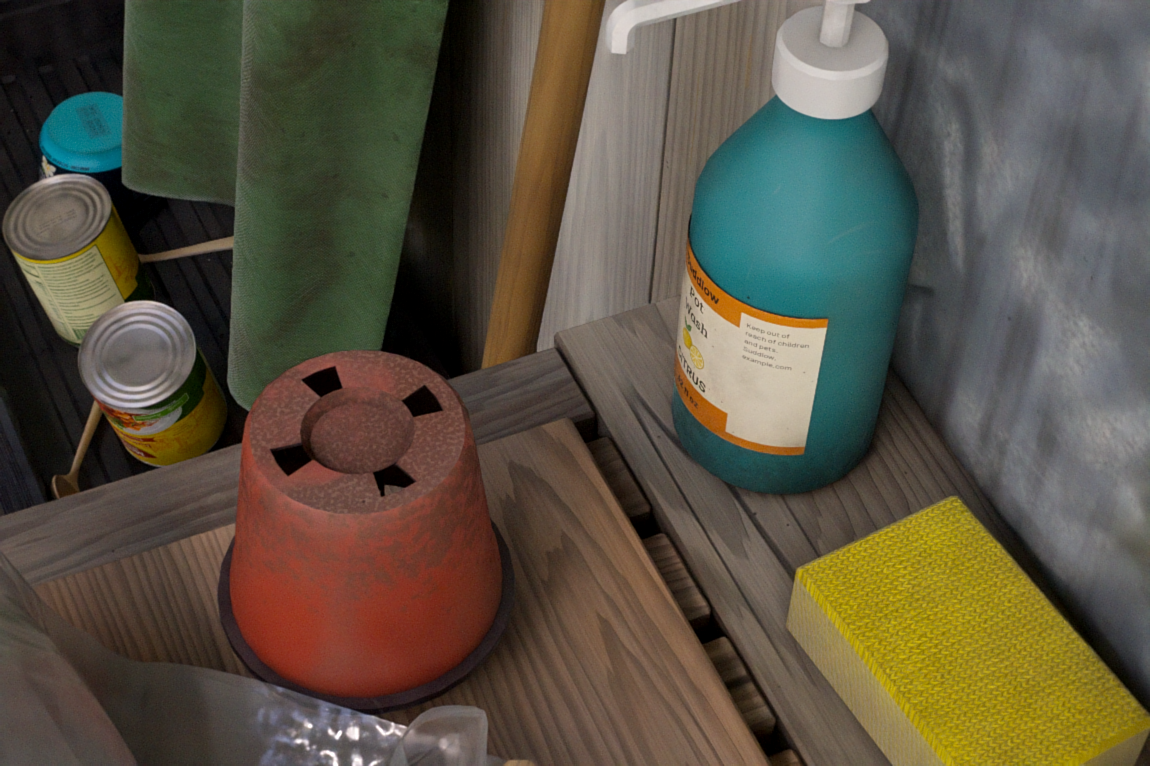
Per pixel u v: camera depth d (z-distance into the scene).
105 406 1.336
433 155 1.395
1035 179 0.630
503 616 0.631
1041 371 0.660
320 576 0.578
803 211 0.630
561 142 0.899
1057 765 0.615
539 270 0.952
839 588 0.655
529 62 1.156
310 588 0.582
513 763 0.527
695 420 0.709
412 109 1.176
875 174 0.633
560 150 0.902
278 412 0.586
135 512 0.706
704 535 0.707
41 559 0.691
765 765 0.632
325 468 0.574
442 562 0.587
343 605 0.584
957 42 0.650
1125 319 0.607
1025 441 0.683
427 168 1.418
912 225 0.650
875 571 0.659
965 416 0.717
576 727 0.638
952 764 0.615
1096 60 0.583
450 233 1.413
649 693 0.647
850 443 0.707
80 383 1.464
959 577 0.659
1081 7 0.582
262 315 1.271
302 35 1.127
